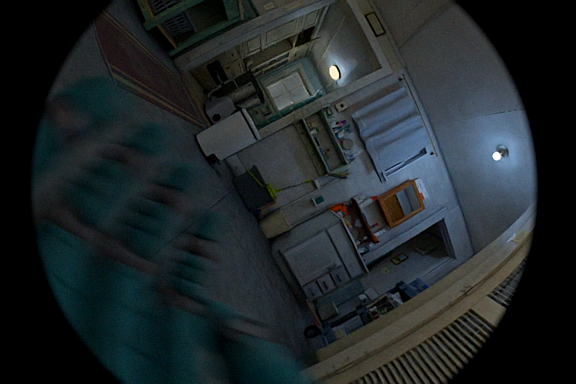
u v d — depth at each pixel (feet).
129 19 4.315
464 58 5.553
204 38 7.374
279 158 8.077
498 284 3.061
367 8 7.663
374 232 8.706
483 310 2.856
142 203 0.230
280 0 7.406
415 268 10.464
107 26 2.908
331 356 3.618
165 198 0.247
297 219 8.397
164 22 5.986
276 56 13.821
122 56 3.113
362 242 8.499
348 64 11.719
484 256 3.764
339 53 11.941
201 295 0.248
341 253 7.028
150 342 0.180
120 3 4.019
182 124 4.791
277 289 5.487
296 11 7.548
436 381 2.359
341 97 7.933
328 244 6.953
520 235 3.479
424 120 8.340
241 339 0.215
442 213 8.797
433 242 11.447
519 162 5.333
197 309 0.234
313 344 5.974
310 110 7.899
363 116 7.863
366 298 9.920
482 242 8.368
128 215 0.221
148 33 5.600
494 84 5.047
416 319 3.383
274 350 0.208
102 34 2.643
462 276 3.687
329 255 6.990
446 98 6.996
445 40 5.813
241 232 5.014
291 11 7.436
